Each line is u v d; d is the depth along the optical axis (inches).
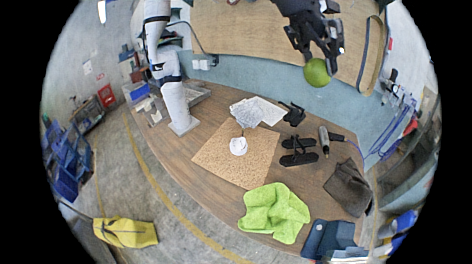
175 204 33.16
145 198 31.49
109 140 51.80
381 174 31.68
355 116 17.67
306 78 7.47
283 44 19.22
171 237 22.12
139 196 31.19
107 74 64.89
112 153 44.18
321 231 6.53
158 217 26.99
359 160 13.34
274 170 14.01
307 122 21.88
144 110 24.01
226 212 9.87
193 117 21.46
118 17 38.19
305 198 10.60
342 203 8.38
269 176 13.37
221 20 22.16
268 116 23.04
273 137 18.41
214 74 35.60
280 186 11.32
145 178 38.85
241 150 15.36
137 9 35.92
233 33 23.20
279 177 13.19
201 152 15.82
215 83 36.93
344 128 20.46
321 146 16.82
